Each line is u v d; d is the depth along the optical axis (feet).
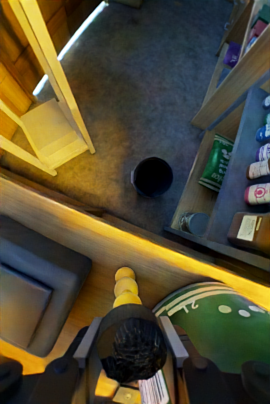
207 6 4.080
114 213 3.362
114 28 3.708
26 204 0.412
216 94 2.595
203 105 3.226
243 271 2.057
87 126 3.446
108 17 3.726
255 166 1.687
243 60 1.852
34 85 3.204
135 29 3.758
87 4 3.219
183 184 3.536
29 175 3.265
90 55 3.585
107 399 0.388
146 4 3.876
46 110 2.571
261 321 0.243
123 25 3.740
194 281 0.436
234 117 2.894
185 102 3.695
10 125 3.104
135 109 3.570
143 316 0.185
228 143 2.983
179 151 3.584
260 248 1.263
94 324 0.225
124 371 0.170
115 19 3.738
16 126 3.277
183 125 3.642
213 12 4.076
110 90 3.554
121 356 0.164
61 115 2.586
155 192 3.324
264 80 1.782
